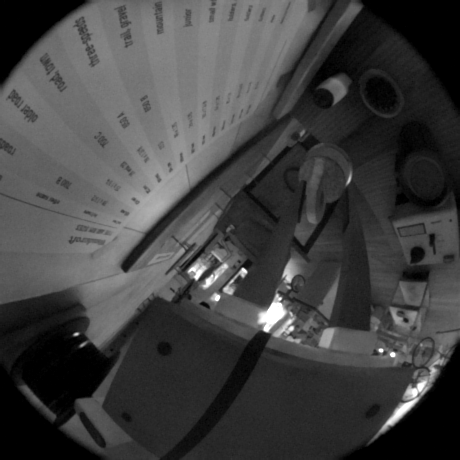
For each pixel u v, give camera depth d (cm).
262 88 15.3
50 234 6.8
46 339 5.5
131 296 63.5
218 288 647.3
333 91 12.4
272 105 23.5
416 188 9.6
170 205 25.7
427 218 10.6
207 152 21.2
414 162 8.2
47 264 7.8
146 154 11.2
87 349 10.3
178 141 13.3
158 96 7.3
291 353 5.1
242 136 26.5
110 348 21.6
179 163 16.9
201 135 15.6
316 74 16.7
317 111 23.3
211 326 5.8
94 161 7.2
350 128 20.6
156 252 33.7
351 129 20.6
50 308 10.1
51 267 8.5
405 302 100.1
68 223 8.2
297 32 7.1
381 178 21.8
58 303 11.6
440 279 46.6
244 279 8.0
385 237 110.2
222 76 9.4
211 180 28.9
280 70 13.8
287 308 673.7
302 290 245.7
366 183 26.1
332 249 208.9
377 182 23.3
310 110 24.3
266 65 11.0
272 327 649.3
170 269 132.7
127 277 34.8
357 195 114.4
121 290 38.4
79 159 6.1
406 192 11.2
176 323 5.5
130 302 76.7
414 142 7.3
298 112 26.8
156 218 24.7
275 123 33.0
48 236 6.7
